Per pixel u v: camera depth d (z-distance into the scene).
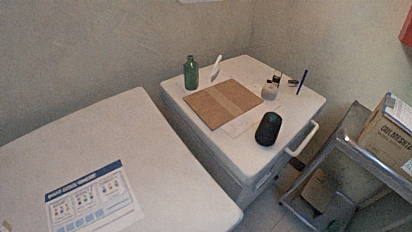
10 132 0.405
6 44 0.302
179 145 0.488
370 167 0.480
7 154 0.317
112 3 0.525
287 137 0.572
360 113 0.730
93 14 0.497
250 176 0.453
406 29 0.391
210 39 0.970
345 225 0.833
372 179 0.821
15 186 0.259
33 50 0.390
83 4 0.452
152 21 0.682
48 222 0.234
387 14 0.528
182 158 0.454
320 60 0.880
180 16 0.761
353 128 0.642
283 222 0.999
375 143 0.478
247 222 0.998
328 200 0.869
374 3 0.553
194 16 0.813
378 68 0.649
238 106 0.670
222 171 0.572
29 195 0.261
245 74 0.888
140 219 0.310
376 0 0.541
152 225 0.305
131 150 0.451
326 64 0.861
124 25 0.606
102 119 0.526
